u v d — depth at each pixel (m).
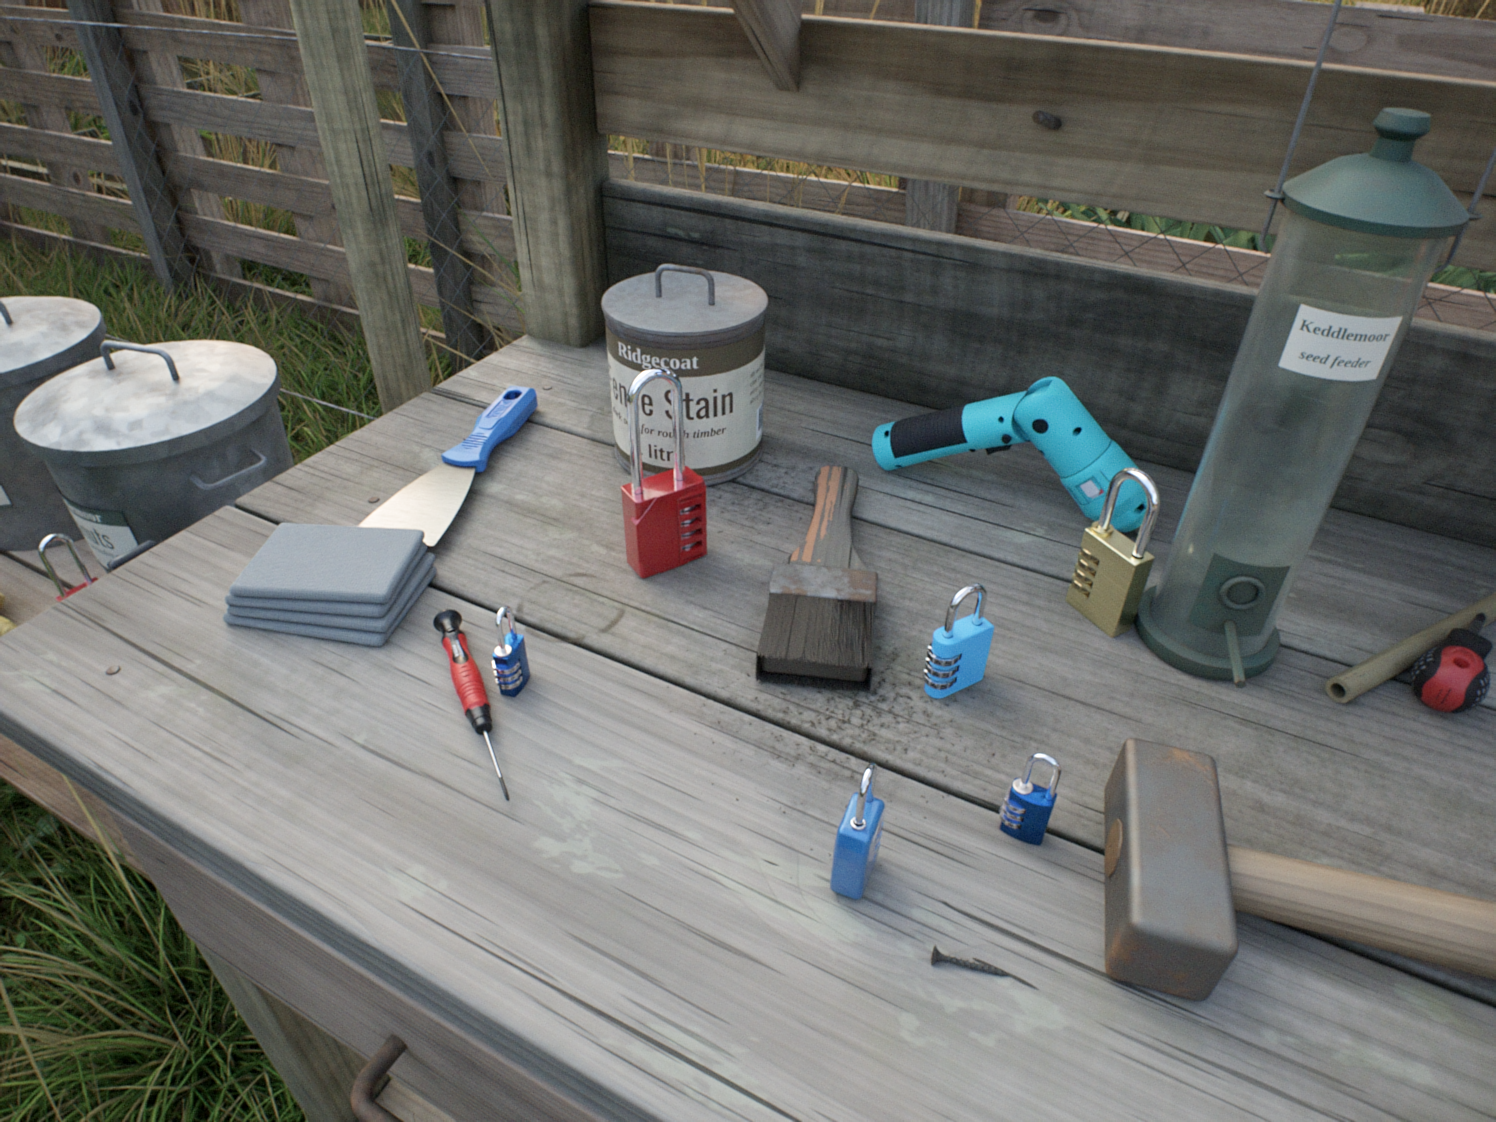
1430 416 0.608
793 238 0.760
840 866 0.399
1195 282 0.641
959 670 0.507
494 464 0.706
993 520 0.653
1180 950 0.359
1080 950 0.396
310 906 0.411
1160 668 0.535
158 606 0.570
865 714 0.505
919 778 0.474
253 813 0.448
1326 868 0.392
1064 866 0.429
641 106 0.761
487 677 0.524
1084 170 0.631
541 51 0.727
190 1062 1.112
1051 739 0.491
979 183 0.668
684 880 0.422
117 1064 1.077
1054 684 0.524
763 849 0.435
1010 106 0.631
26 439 0.948
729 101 0.724
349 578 0.547
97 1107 0.985
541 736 0.490
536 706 0.507
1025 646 0.549
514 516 0.651
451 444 0.729
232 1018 1.133
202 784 0.461
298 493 0.672
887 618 0.568
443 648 0.543
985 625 0.501
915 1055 0.360
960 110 0.648
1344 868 0.428
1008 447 0.643
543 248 0.831
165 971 1.068
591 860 0.430
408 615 0.566
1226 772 0.474
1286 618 0.572
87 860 1.273
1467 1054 0.359
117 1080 1.087
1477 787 0.467
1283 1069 0.356
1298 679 0.529
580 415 0.769
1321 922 0.383
